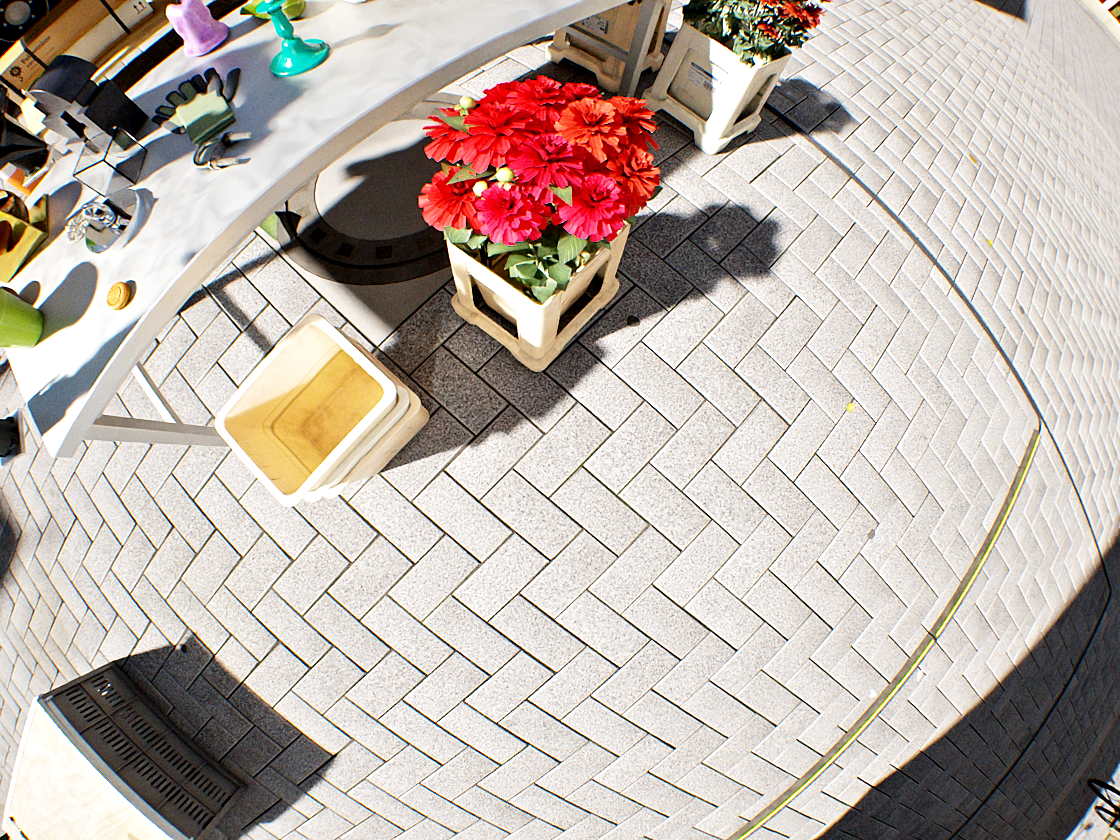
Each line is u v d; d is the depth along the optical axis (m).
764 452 0.988
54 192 0.393
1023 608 1.039
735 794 0.918
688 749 0.919
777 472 0.986
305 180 0.468
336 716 0.860
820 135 1.094
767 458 0.990
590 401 0.964
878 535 0.999
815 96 1.113
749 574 0.963
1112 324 1.233
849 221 1.068
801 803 0.926
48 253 0.388
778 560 0.972
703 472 0.972
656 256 1.004
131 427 0.525
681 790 0.909
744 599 0.958
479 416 0.943
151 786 0.581
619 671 0.925
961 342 1.076
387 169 0.971
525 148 0.387
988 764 0.991
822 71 1.135
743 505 0.973
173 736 0.769
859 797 0.940
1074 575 1.081
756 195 1.044
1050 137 1.340
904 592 0.996
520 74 1.024
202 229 0.414
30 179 0.380
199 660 0.835
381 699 0.875
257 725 0.835
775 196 1.050
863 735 0.956
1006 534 1.048
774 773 0.928
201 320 0.905
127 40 0.716
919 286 1.074
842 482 1.005
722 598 0.955
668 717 0.922
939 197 1.129
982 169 1.184
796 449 0.995
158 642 0.826
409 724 0.874
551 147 0.377
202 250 0.415
